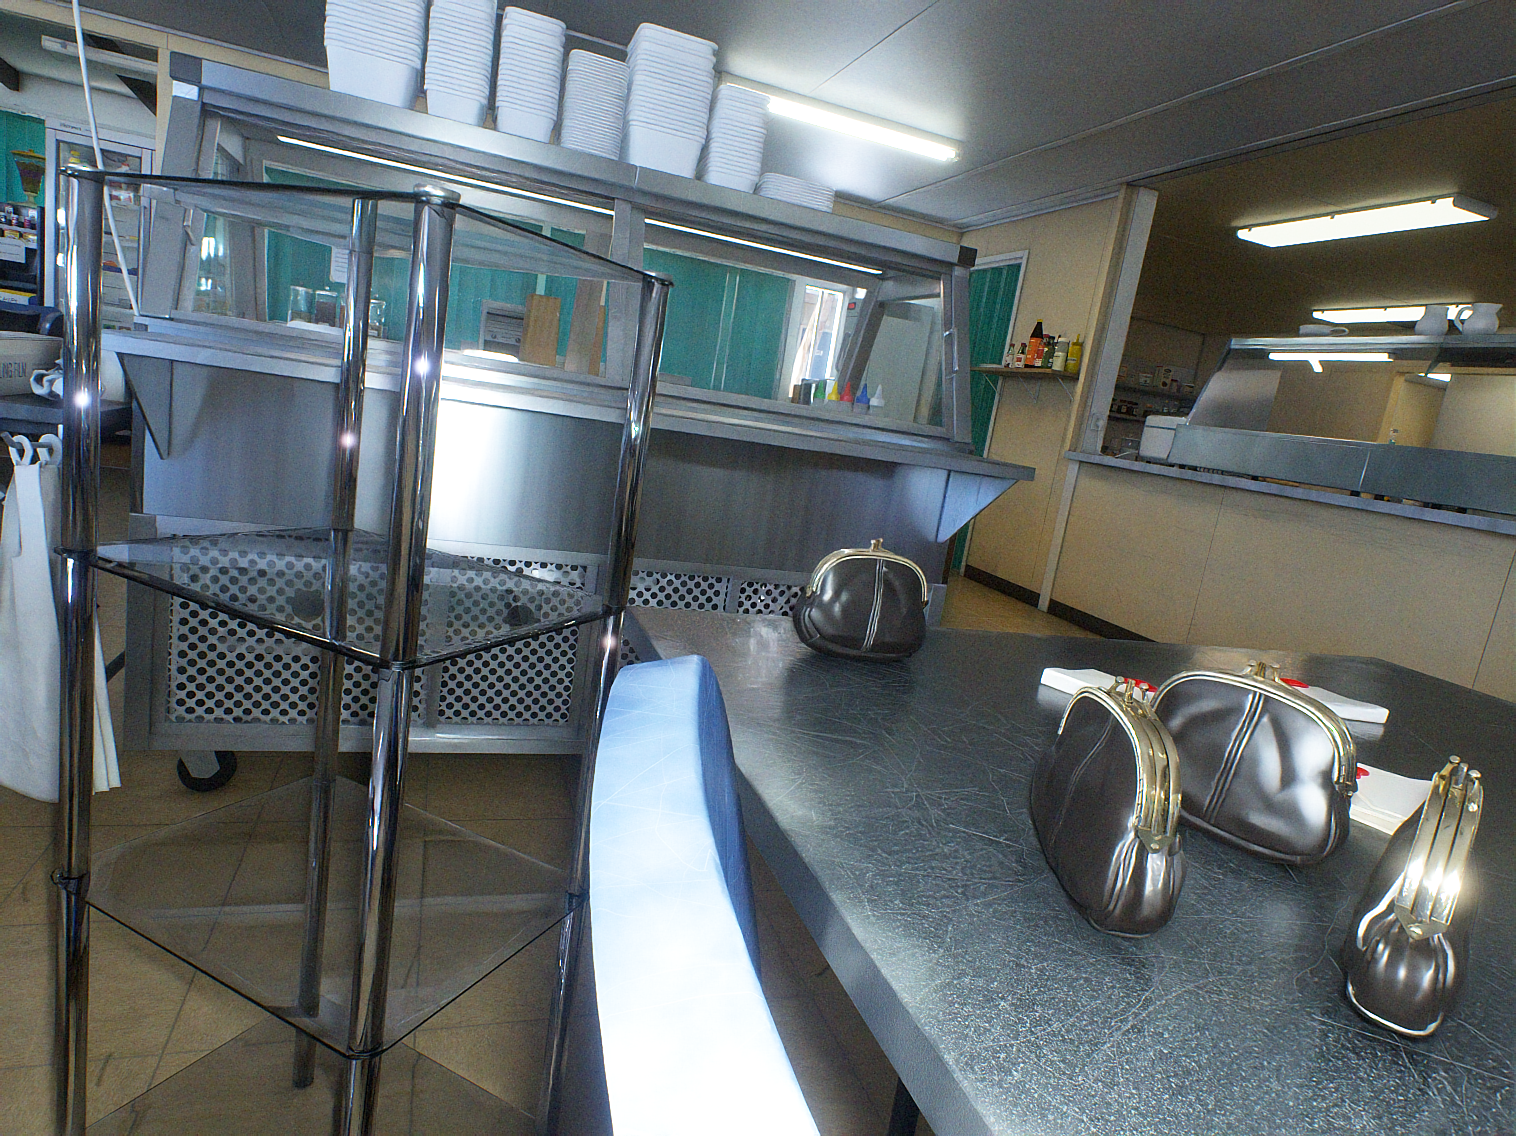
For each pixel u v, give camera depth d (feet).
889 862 1.234
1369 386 24.932
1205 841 1.472
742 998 0.525
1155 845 1.067
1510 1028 1.070
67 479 2.385
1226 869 1.380
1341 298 21.599
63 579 2.438
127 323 20.039
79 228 2.270
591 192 6.029
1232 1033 0.976
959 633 2.714
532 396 4.735
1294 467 12.158
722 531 6.224
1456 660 10.047
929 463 5.595
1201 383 30.485
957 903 1.155
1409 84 10.050
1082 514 16.045
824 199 6.651
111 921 4.434
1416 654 10.456
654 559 6.118
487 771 6.685
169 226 5.008
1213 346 30.138
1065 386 16.782
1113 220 15.462
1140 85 11.217
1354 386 25.344
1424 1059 0.984
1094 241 16.359
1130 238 15.479
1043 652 2.640
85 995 2.714
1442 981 0.940
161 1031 3.810
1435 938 0.963
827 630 2.174
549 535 5.840
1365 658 3.384
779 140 15.999
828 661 2.182
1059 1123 0.806
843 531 6.529
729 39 11.826
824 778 1.482
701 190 6.154
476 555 5.804
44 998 3.887
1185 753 1.507
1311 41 9.434
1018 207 17.855
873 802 1.419
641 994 0.535
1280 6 8.841
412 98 5.818
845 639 2.190
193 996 4.033
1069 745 1.284
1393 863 1.033
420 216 1.793
